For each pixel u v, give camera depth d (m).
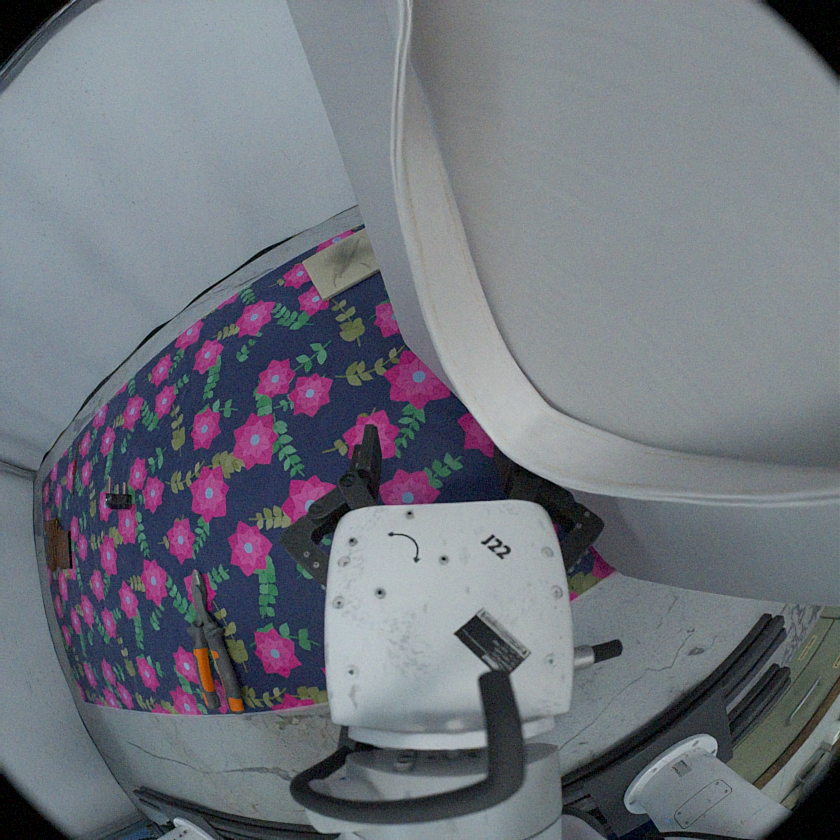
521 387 0.171
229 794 0.179
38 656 0.209
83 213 0.218
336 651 0.090
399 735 0.058
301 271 0.453
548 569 0.109
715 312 0.054
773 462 0.054
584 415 0.149
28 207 0.131
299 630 0.279
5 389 0.272
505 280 0.129
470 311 0.146
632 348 0.092
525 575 0.107
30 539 0.380
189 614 0.296
